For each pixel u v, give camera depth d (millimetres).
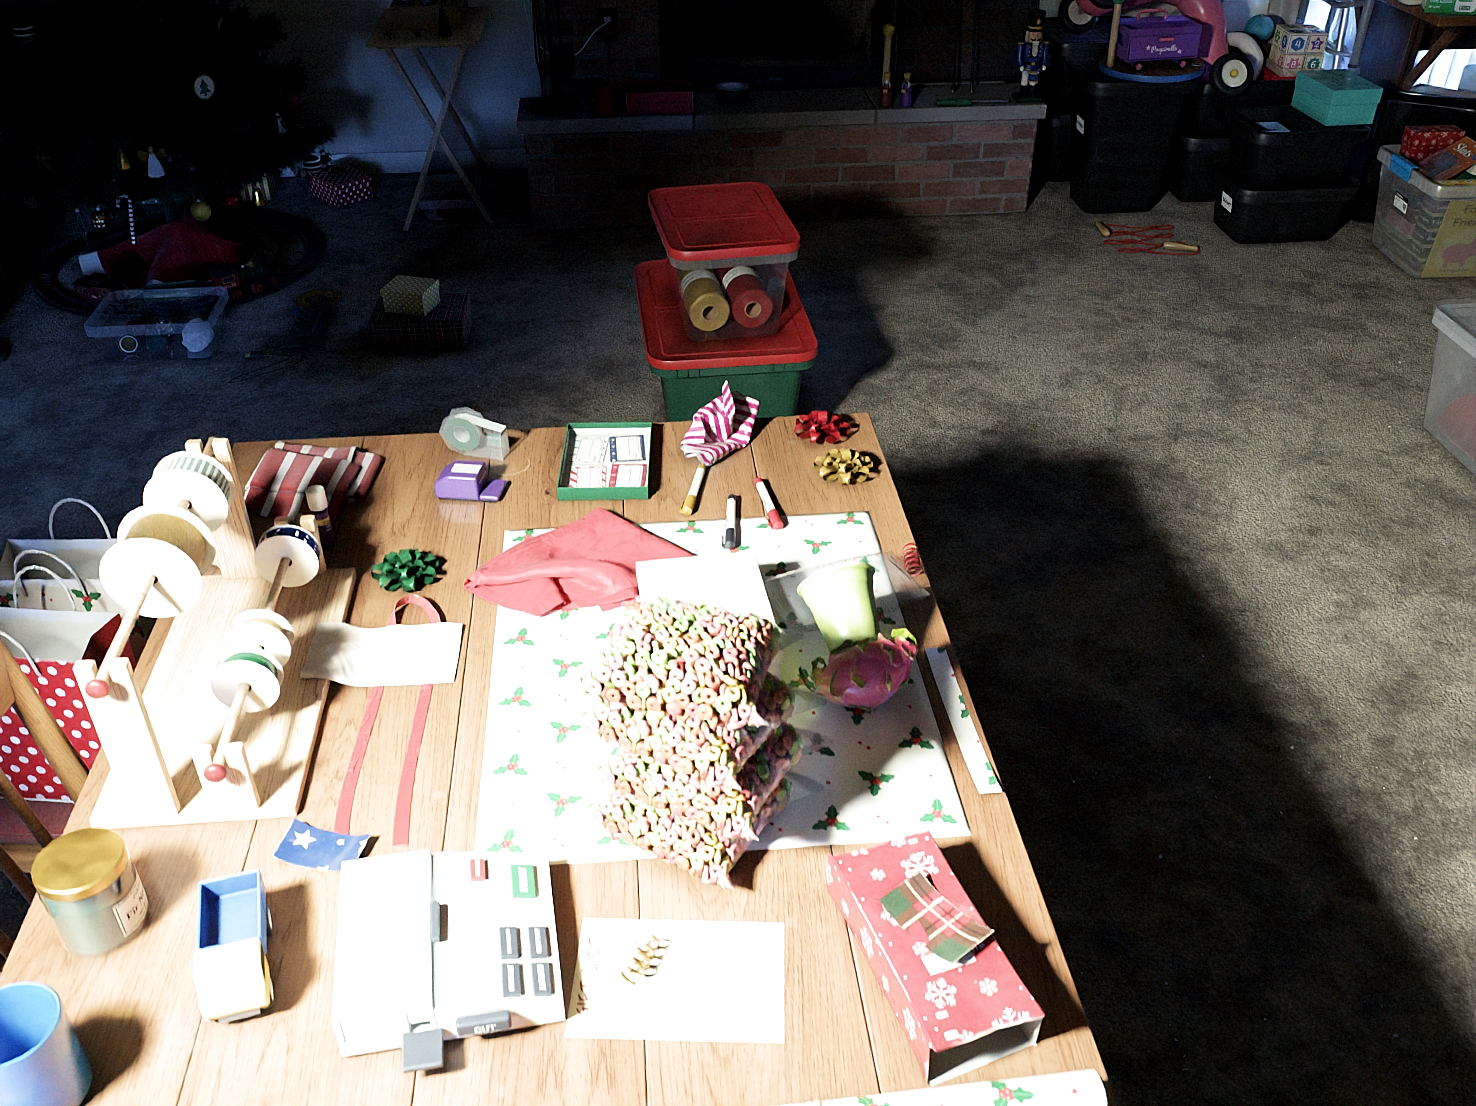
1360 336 3973
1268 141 4331
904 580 1674
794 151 4635
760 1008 1151
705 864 1246
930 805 1351
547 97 4691
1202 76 4706
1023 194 4806
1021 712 2590
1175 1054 1965
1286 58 4648
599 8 4540
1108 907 2193
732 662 1205
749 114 4525
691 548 1734
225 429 3529
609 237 4649
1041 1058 1111
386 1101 1080
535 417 3579
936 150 4678
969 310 4135
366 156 5172
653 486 1861
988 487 3275
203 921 1176
